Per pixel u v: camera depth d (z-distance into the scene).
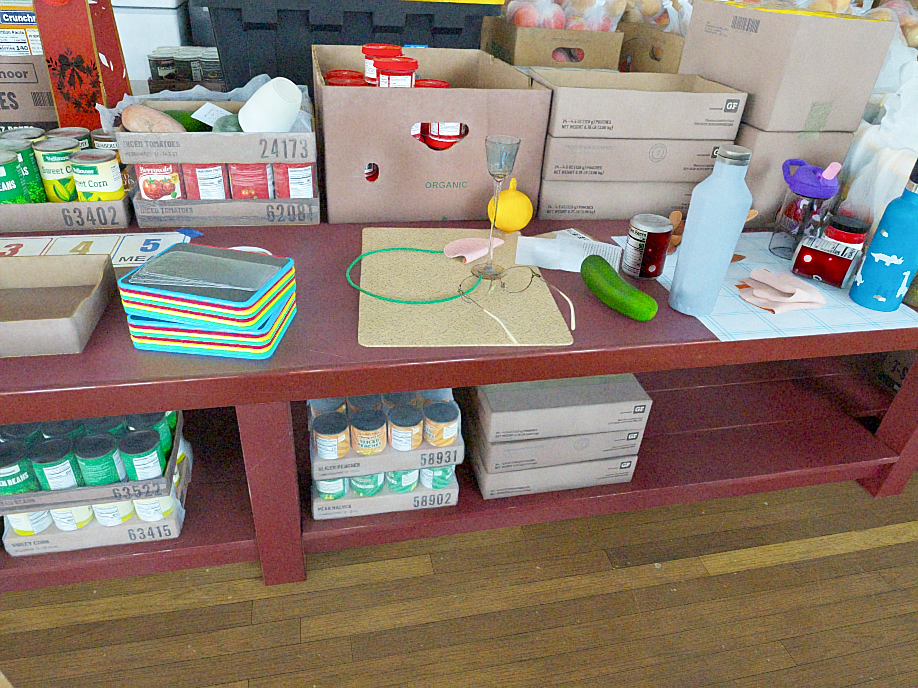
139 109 1.005
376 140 1.078
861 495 1.725
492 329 0.855
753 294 0.981
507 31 1.724
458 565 1.456
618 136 1.144
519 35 1.644
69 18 1.134
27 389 0.692
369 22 1.455
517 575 1.441
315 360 0.773
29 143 1.092
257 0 1.342
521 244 1.107
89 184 1.032
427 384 0.803
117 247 1.009
